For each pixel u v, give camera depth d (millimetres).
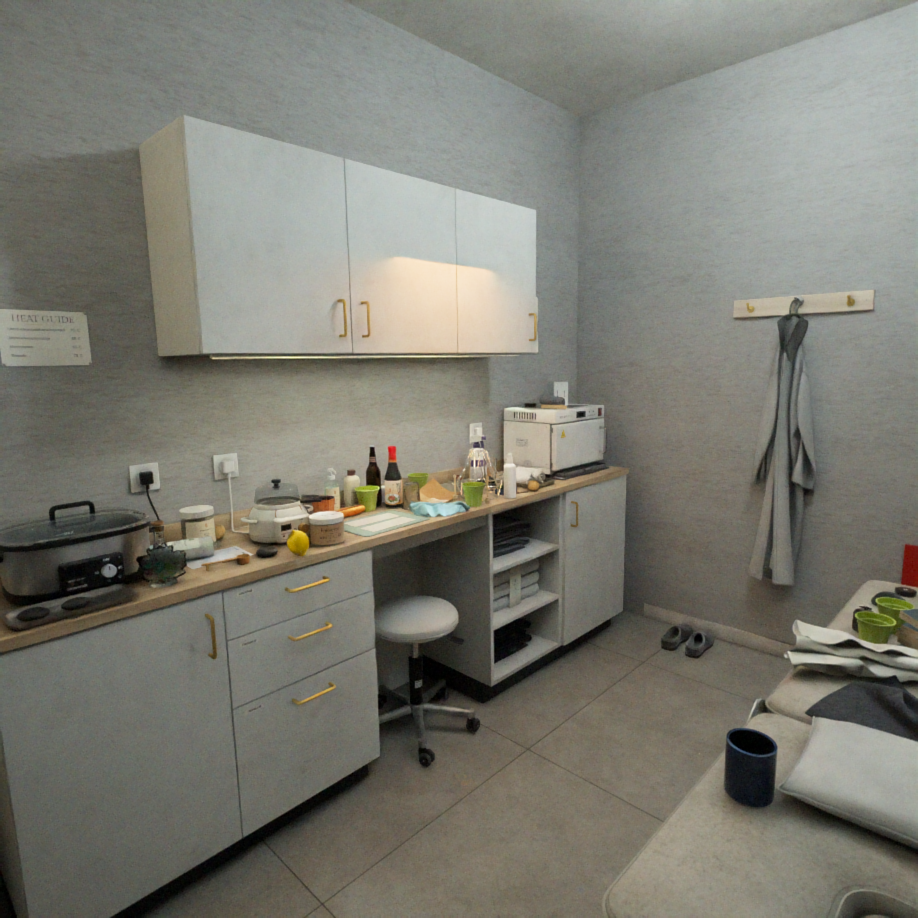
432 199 2203
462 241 2332
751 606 3015
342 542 1923
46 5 1603
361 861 1780
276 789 1804
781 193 2699
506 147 2931
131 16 1745
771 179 2719
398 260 2118
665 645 3027
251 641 1698
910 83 2346
